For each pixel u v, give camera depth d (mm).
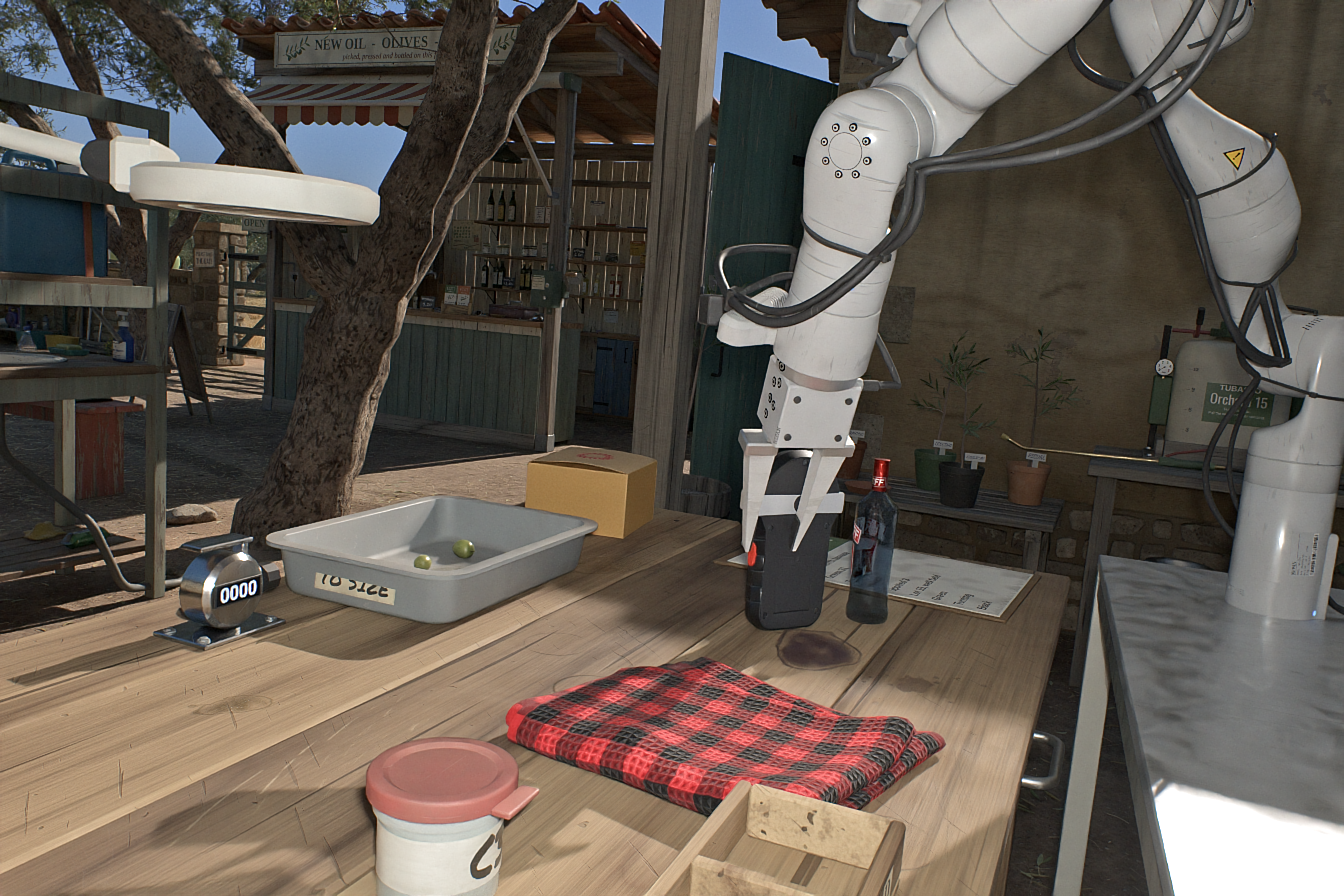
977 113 674
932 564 1203
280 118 7242
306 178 601
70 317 12506
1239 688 879
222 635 789
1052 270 3856
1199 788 675
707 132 2132
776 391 801
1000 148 654
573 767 626
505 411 7475
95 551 3372
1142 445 3791
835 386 776
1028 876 2179
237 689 701
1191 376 3418
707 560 1156
